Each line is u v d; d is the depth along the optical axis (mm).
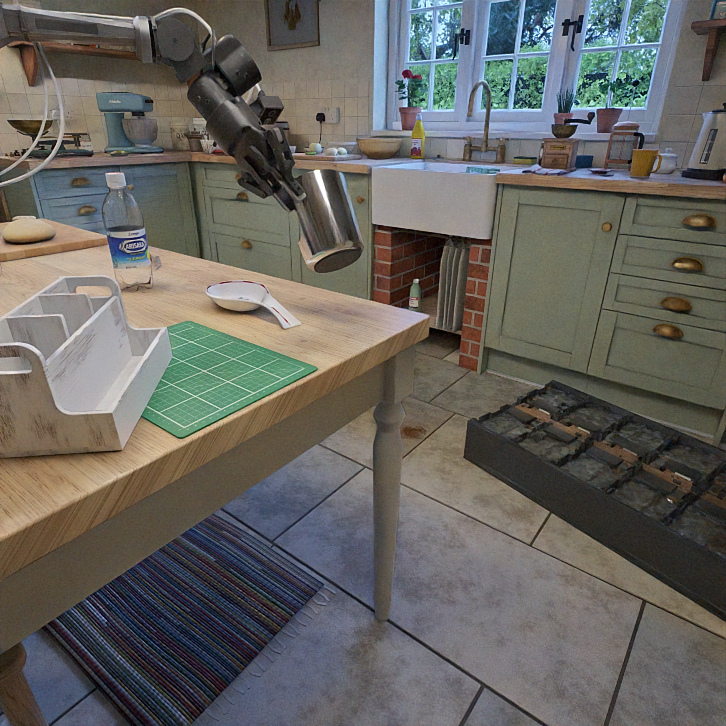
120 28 680
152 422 564
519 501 1593
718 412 1883
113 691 1044
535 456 1553
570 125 1952
